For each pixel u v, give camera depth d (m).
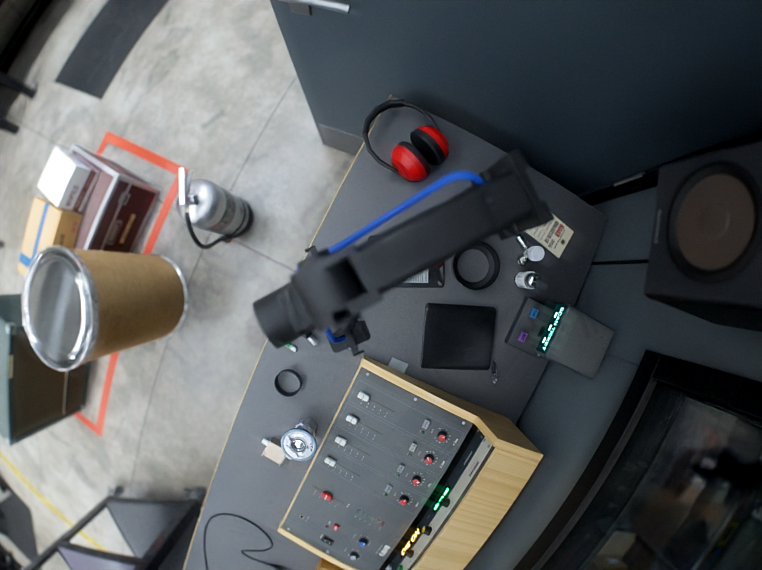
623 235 0.728
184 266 1.483
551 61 0.514
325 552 0.720
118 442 1.474
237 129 1.482
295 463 0.774
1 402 0.835
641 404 0.471
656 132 0.546
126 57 1.419
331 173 1.513
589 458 0.526
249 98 1.481
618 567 1.249
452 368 0.775
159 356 1.484
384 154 0.769
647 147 0.609
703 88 0.367
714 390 0.337
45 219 0.977
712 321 0.347
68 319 0.829
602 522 0.484
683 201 0.292
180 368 1.491
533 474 0.649
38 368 1.047
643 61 0.399
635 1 0.300
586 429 0.575
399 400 0.726
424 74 0.717
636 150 0.642
